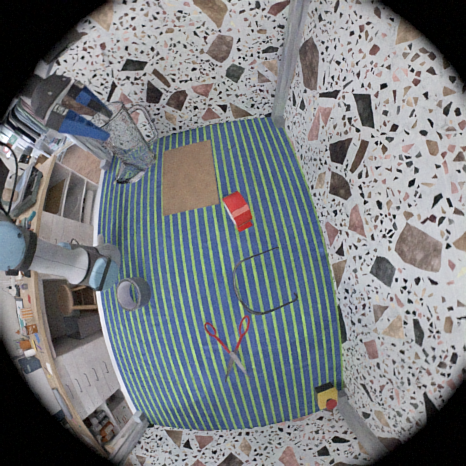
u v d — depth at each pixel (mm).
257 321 415
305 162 477
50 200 899
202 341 401
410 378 124
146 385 355
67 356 556
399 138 148
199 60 297
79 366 611
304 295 430
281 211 484
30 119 662
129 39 168
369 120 190
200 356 390
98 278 266
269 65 343
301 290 433
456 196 86
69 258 204
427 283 137
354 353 317
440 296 112
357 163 257
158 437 246
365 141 217
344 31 124
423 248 146
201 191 495
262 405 347
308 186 499
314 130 369
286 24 208
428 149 109
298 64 305
